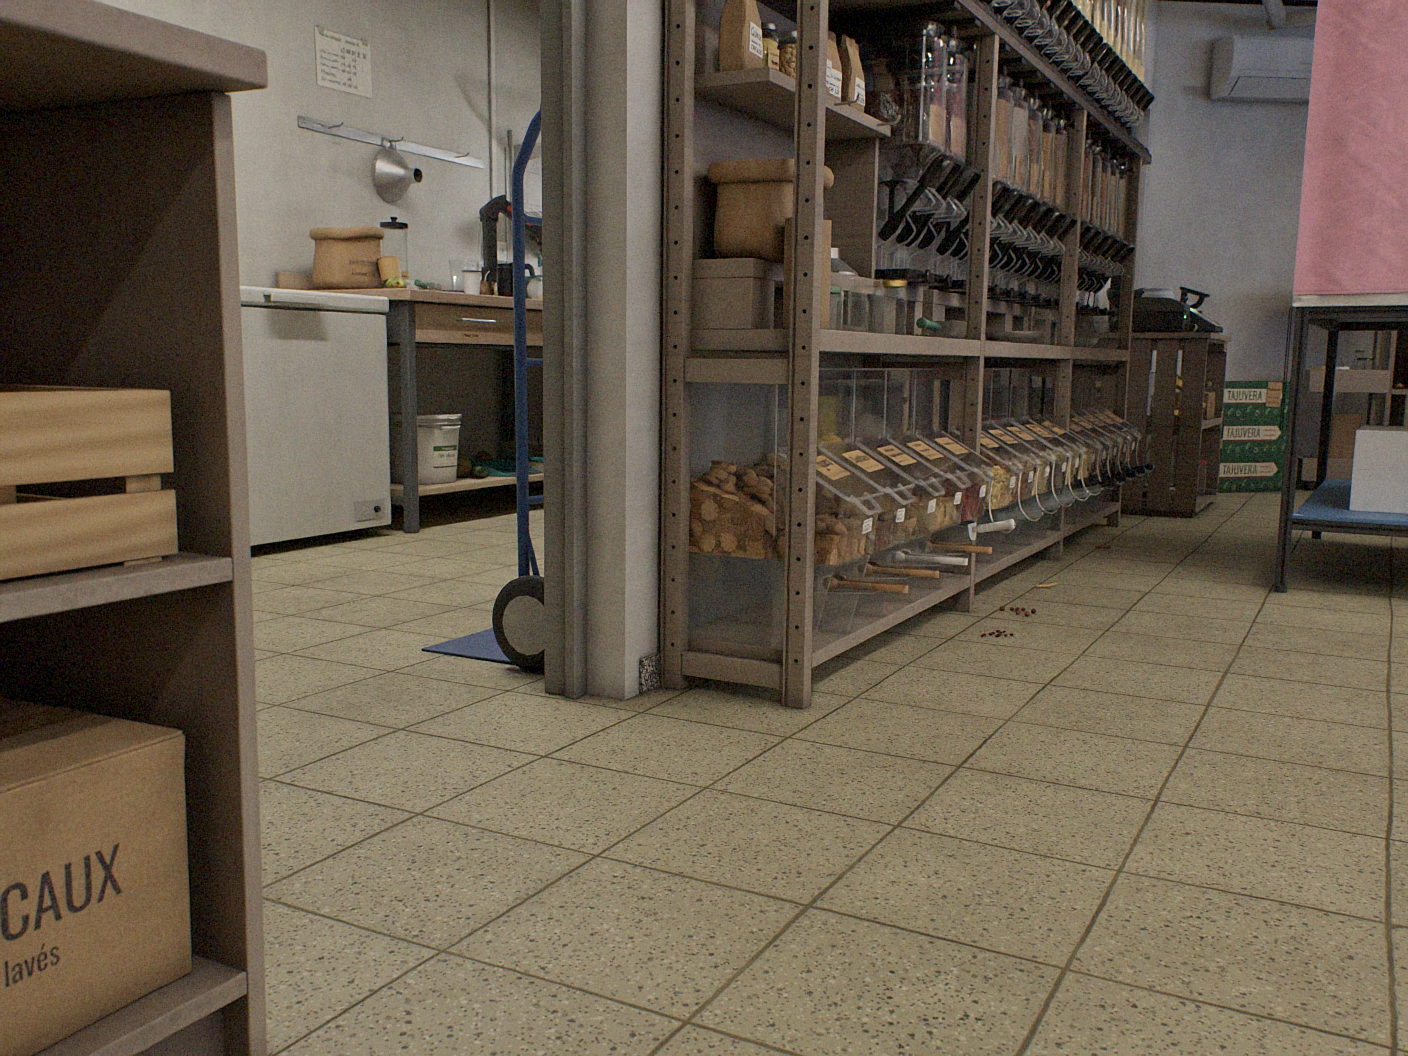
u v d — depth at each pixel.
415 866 1.590
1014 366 4.142
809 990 1.289
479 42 5.668
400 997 1.267
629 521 2.342
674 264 2.346
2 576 0.922
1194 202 6.773
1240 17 6.666
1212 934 1.432
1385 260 3.373
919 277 2.902
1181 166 6.737
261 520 4.000
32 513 0.938
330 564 3.883
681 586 2.425
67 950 0.994
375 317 4.377
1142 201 6.725
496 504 5.534
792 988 1.293
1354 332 6.978
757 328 2.352
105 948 1.026
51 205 1.118
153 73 0.960
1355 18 3.344
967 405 3.189
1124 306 4.916
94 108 1.077
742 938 1.402
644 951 1.369
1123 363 4.942
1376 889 1.565
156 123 1.044
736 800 1.840
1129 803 1.853
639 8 2.240
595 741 2.116
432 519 4.993
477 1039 1.190
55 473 0.951
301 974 1.312
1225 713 2.342
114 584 0.965
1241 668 2.693
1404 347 6.841
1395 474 3.608
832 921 1.448
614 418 2.316
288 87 4.729
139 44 0.903
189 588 1.092
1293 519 3.566
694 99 2.384
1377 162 3.354
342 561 3.943
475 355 5.804
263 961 1.128
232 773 1.093
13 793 0.942
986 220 3.113
